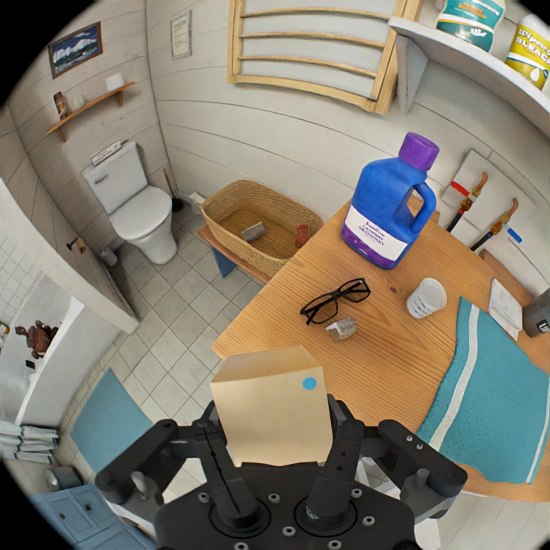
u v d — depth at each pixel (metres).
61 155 0.526
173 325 1.180
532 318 0.391
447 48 0.127
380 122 0.504
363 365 0.343
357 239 0.430
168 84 0.728
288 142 0.748
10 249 0.384
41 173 0.444
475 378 0.338
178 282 1.325
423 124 0.432
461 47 0.105
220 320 1.247
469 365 0.353
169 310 1.221
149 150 1.155
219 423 0.092
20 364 0.497
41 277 0.695
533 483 0.164
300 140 0.713
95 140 0.704
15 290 0.484
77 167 0.693
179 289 1.302
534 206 0.339
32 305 0.644
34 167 0.370
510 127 0.268
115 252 1.361
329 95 0.477
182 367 1.069
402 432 0.081
